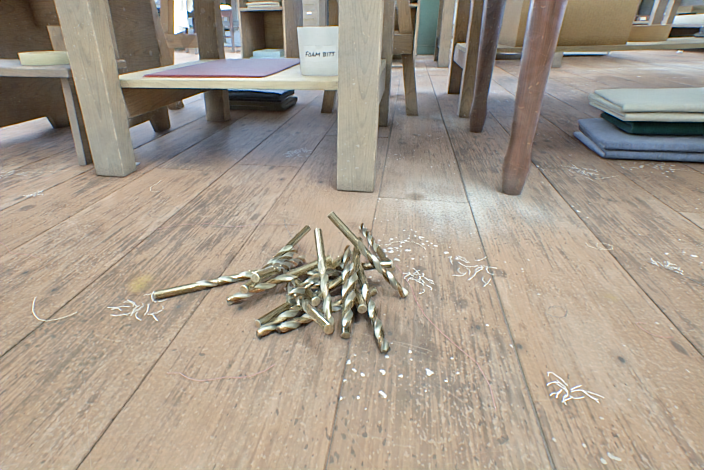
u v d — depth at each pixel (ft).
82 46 2.672
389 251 1.979
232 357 1.371
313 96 6.103
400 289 1.627
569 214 2.309
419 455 1.049
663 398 1.200
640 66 8.708
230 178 2.950
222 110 4.597
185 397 1.227
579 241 2.030
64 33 2.663
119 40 3.549
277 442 1.090
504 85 6.789
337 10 4.483
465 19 5.654
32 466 1.049
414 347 1.395
